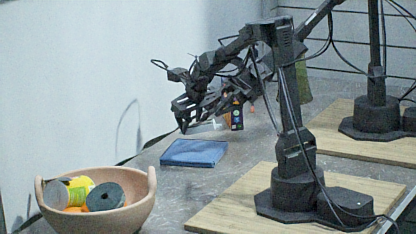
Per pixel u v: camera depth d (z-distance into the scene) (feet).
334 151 8.075
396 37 10.256
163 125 8.797
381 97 8.266
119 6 7.901
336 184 7.425
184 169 8.010
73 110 7.486
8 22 6.753
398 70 10.378
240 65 7.441
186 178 7.829
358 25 10.437
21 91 6.979
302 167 6.988
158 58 8.565
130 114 8.233
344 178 7.524
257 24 6.719
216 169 7.971
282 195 6.935
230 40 9.839
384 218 6.745
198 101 7.929
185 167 8.050
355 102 8.424
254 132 8.735
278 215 6.903
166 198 7.481
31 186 7.239
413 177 7.587
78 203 6.952
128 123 8.237
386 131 8.317
